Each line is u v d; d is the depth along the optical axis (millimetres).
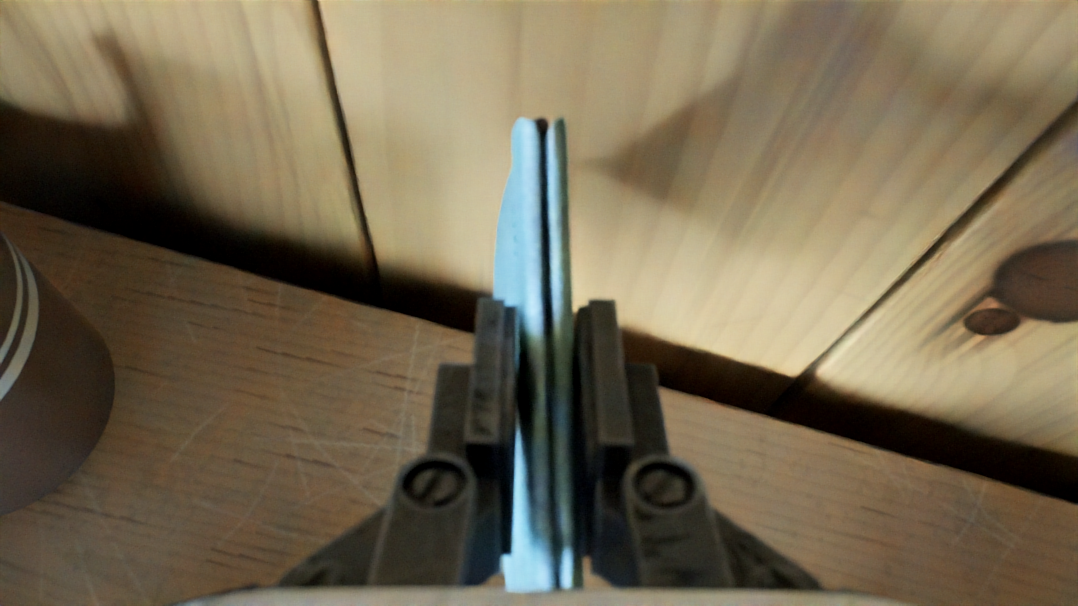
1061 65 178
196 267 338
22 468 272
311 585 115
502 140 254
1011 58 180
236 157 306
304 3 227
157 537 294
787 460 321
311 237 347
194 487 302
